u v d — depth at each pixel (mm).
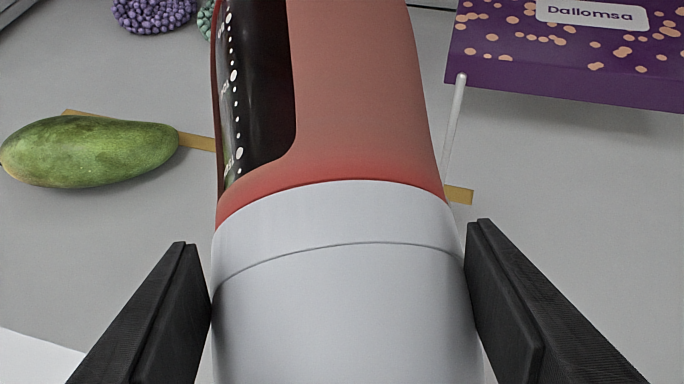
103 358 66
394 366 76
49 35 598
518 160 444
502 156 448
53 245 403
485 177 433
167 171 451
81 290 376
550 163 441
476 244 88
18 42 590
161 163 440
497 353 81
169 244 400
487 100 497
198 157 461
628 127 466
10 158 398
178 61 557
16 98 524
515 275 77
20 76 548
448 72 420
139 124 433
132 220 417
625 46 402
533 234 394
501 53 402
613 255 379
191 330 85
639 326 343
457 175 436
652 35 410
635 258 377
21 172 400
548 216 404
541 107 487
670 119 470
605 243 386
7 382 334
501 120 478
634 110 480
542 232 395
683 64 384
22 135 402
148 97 518
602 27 419
